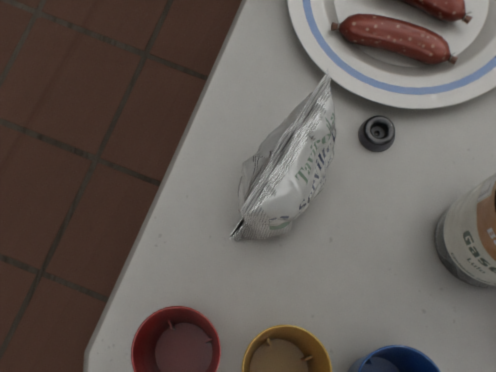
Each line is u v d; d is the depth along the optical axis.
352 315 0.670
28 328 1.370
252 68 0.735
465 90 0.710
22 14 1.541
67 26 1.536
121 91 1.498
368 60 0.726
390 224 0.693
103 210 1.430
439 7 0.721
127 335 0.664
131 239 1.415
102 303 1.382
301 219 0.694
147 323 0.579
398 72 0.721
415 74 0.720
